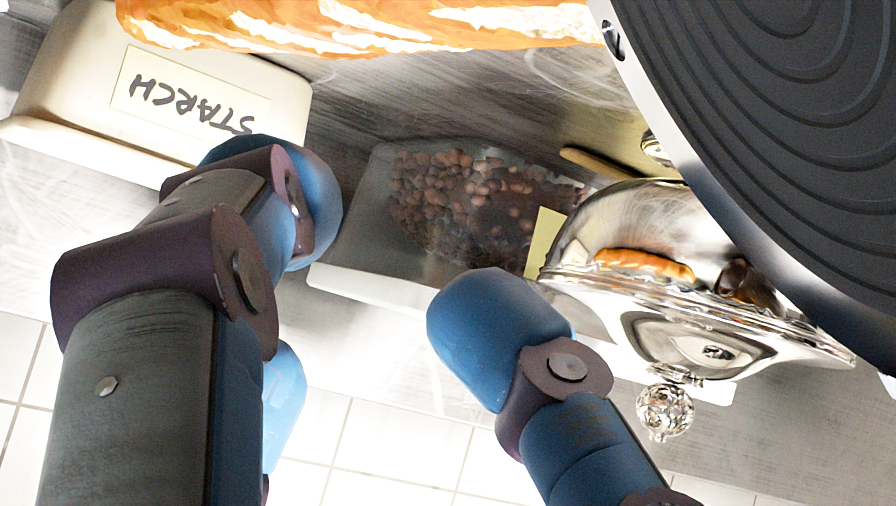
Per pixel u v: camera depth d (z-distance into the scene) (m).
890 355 0.092
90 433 0.084
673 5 0.099
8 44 0.521
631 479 0.143
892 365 0.092
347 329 0.627
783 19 0.081
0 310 0.528
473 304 0.169
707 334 0.347
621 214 0.351
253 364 0.097
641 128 0.380
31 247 0.533
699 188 0.115
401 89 0.430
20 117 0.399
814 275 0.098
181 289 0.096
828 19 0.075
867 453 0.884
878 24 0.070
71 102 0.402
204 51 0.430
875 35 0.071
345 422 0.664
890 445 0.899
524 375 0.158
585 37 0.221
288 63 0.443
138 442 0.083
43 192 0.534
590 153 0.443
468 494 0.716
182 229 0.100
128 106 0.412
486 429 0.685
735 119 0.098
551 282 0.368
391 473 0.684
